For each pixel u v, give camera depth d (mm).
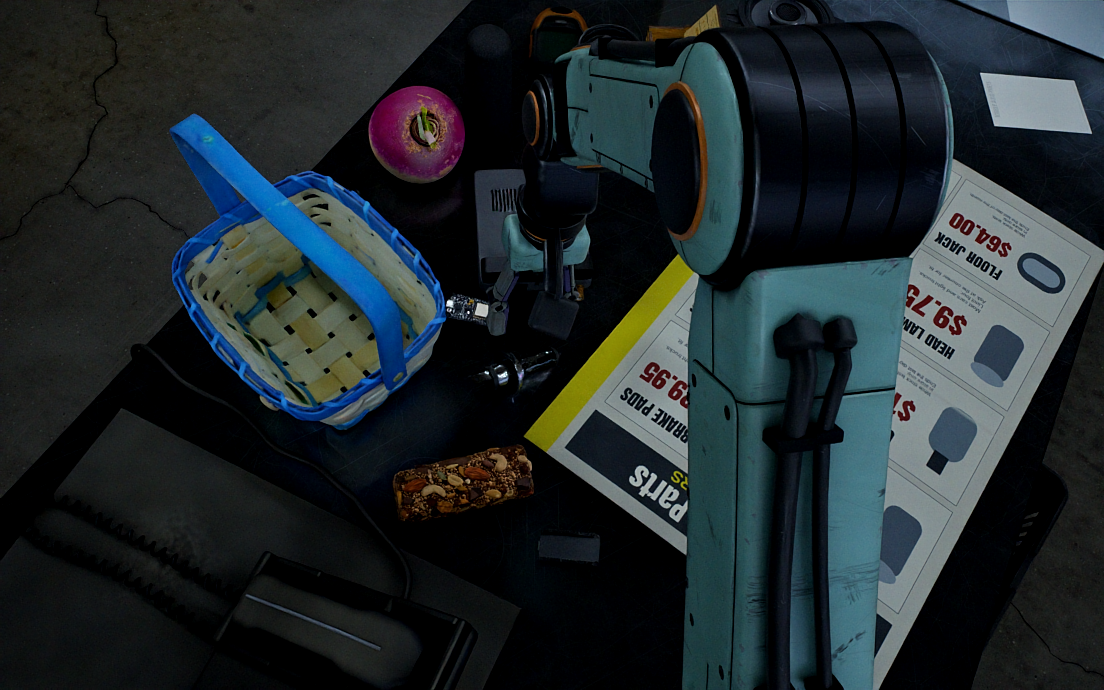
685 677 304
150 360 728
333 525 674
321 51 2231
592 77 371
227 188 641
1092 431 1904
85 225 1933
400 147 780
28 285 1853
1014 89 963
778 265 215
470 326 769
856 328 223
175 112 2101
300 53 2222
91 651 618
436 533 681
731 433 237
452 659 510
